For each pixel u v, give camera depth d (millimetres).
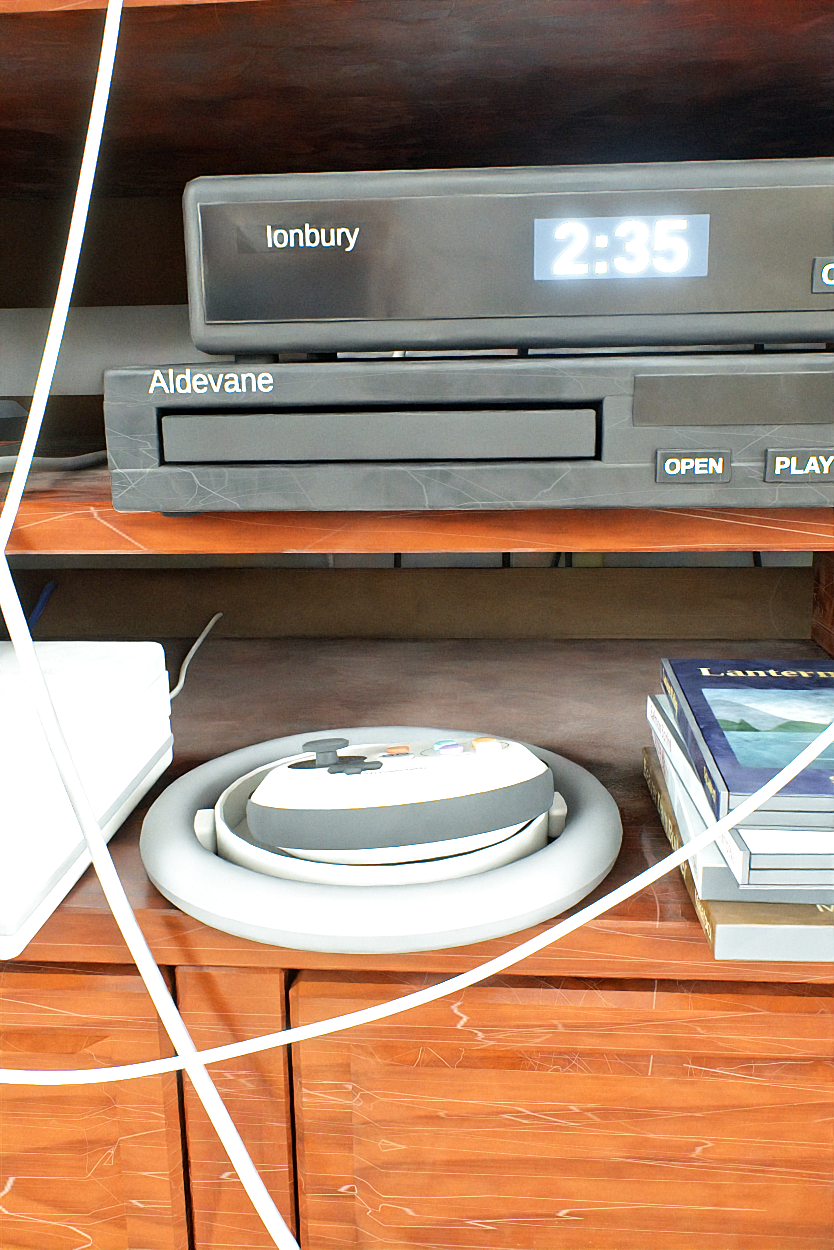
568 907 384
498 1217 399
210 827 430
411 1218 402
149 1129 411
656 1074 381
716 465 329
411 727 525
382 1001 392
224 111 510
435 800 367
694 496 333
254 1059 406
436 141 585
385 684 679
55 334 290
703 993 385
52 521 380
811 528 359
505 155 626
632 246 321
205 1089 384
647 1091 382
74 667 479
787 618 772
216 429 339
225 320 333
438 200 322
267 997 400
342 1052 397
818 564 753
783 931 352
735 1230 391
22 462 289
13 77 446
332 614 800
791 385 323
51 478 471
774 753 393
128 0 319
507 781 384
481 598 788
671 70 454
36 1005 404
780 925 352
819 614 751
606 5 371
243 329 335
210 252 329
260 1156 414
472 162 646
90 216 754
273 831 385
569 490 336
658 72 456
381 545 372
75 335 868
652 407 328
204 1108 412
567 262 323
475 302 328
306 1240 417
